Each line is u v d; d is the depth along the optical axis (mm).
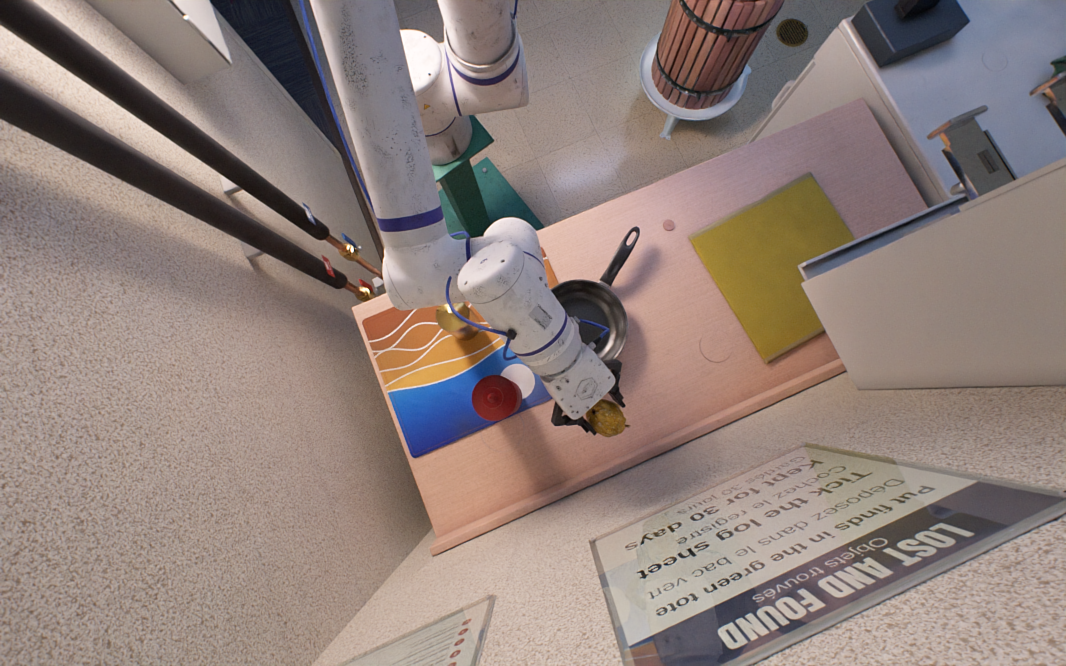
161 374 536
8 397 374
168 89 811
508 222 741
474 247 689
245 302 769
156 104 640
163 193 600
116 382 475
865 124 1052
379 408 1164
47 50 516
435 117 1085
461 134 1211
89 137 493
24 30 489
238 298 754
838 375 908
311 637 596
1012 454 367
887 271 588
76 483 397
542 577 534
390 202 626
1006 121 1029
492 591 560
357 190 1942
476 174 1990
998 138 1023
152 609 415
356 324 1254
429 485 936
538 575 546
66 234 490
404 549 969
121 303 522
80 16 661
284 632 555
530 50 2096
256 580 546
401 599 685
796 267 996
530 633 416
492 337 979
